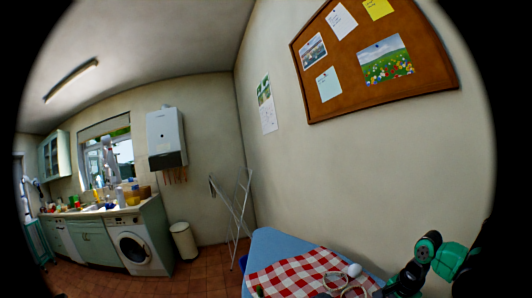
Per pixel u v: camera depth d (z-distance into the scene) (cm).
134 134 147.9
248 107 139.4
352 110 34.1
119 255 95.7
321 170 55.2
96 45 43.3
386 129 26.1
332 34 30.5
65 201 96.6
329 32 31.1
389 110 23.9
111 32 43.7
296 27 45.0
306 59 46.4
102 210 91.7
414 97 16.3
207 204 179.9
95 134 126.6
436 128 12.7
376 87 24.9
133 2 31.1
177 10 59.5
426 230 14.8
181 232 144.1
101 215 91.1
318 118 49.3
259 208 167.3
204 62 146.2
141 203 115.7
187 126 169.2
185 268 131.3
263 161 124.4
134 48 78.2
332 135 46.1
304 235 74.6
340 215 46.7
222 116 181.3
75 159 110.5
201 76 169.9
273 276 35.1
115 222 97.0
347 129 39.1
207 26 88.7
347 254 42.4
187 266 135.2
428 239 7.3
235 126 186.7
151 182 156.9
